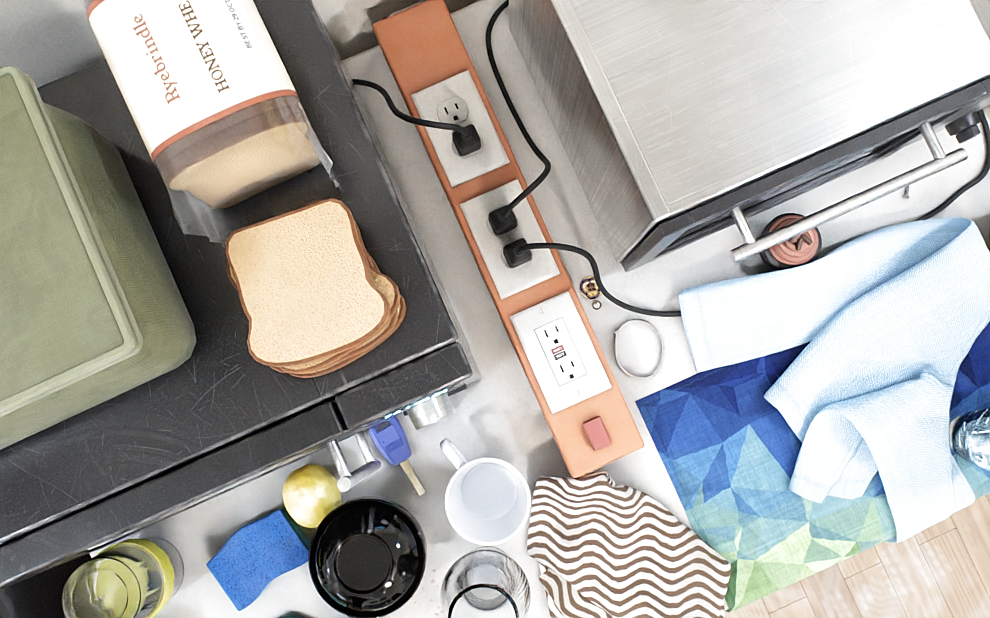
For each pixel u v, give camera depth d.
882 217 0.943
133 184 0.668
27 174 0.528
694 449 0.922
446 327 0.656
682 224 0.696
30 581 0.887
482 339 0.935
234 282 0.622
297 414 0.670
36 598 0.884
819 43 0.704
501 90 0.954
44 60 0.775
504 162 0.897
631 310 0.925
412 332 0.656
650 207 0.694
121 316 0.520
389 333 0.642
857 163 0.893
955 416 0.922
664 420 0.925
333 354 0.610
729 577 0.909
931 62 0.702
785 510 0.915
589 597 0.892
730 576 0.909
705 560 0.895
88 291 0.522
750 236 0.708
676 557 0.897
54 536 0.647
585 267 0.941
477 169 0.895
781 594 1.628
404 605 0.911
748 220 0.944
